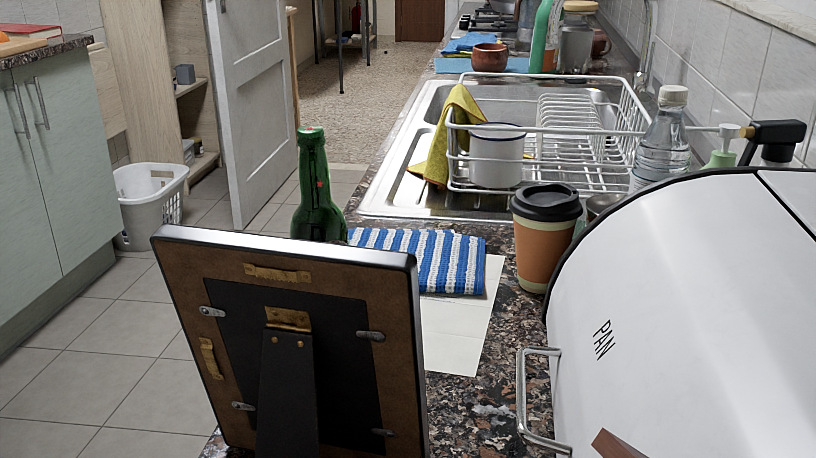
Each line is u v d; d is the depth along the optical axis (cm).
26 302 217.0
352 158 394.0
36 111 216.2
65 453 179.8
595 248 63.4
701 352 42.2
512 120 173.4
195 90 362.1
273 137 340.2
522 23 211.6
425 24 736.9
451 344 68.7
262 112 322.7
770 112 95.5
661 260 53.4
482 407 60.1
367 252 39.7
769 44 97.6
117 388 203.8
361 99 518.3
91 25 301.9
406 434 48.2
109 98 305.1
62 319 238.1
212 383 50.5
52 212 226.6
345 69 616.6
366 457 51.4
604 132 94.0
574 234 84.9
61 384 205.6
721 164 82.1
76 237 240.0
